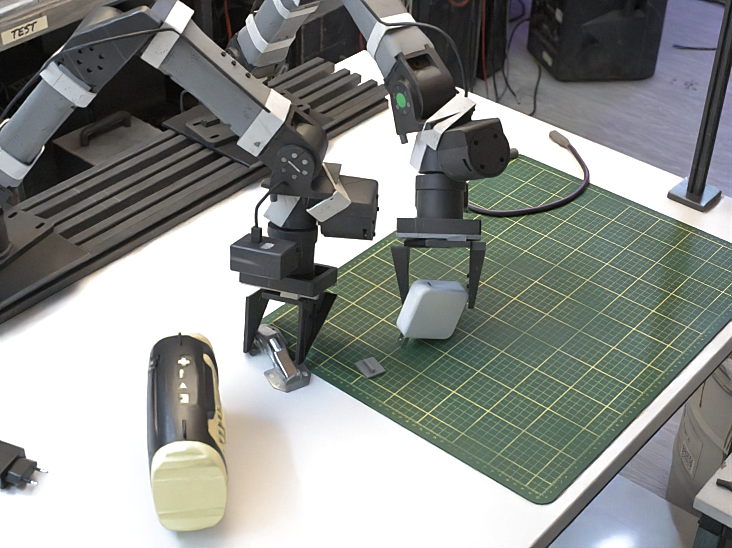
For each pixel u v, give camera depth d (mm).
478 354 1501
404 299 1491
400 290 1482
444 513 1291
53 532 1253
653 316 1572
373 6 1447
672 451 2366
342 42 3219
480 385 1454
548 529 1279
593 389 1454
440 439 1378
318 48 3153
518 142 1929
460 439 1379
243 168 1775
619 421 1410
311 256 1460
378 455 1359
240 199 1772
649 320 1565
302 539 1257
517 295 1600
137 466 1334
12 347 1489
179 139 1826
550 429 1396
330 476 1330
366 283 1612
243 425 1391
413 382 1455
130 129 2951
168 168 1759
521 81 3959
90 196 1732
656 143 3659
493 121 1385
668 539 2096
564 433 1392
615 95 3901
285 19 1632
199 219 1727
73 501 1289
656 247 1699
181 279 1612
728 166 3563
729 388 2090
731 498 1423
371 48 1463
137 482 1314
